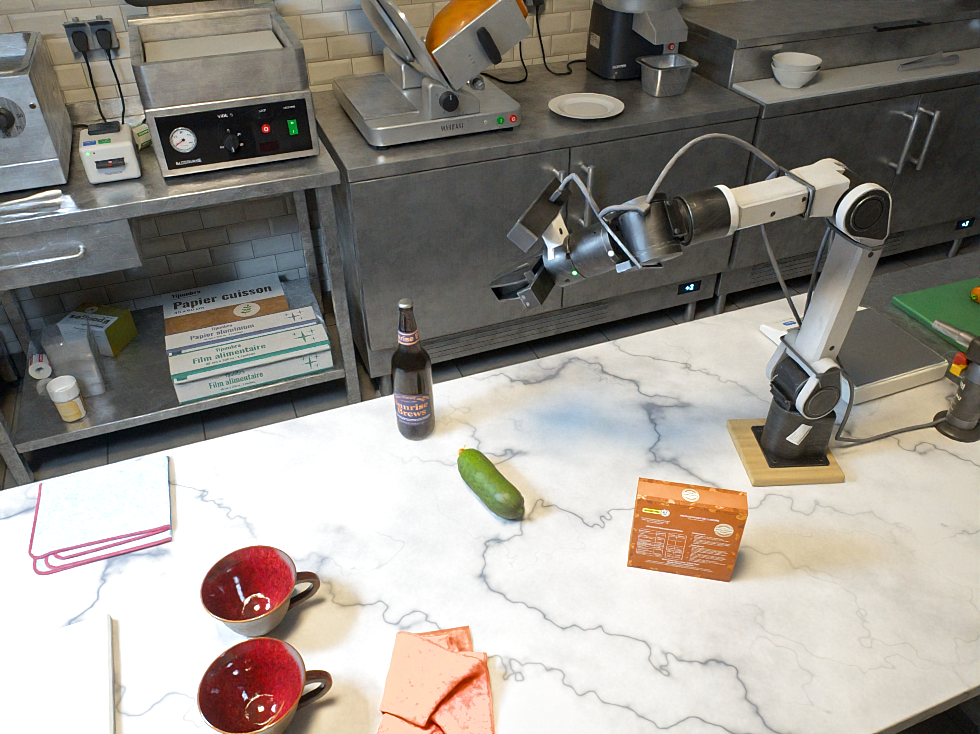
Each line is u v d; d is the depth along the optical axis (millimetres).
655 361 1373
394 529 1068
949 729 1758
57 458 2489
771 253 1098
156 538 1052
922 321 1455
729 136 872
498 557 1029
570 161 2369
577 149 2353
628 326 3067
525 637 932
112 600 979
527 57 2871
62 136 2113
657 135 2432
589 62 2766
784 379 1093
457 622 949
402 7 2610
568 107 2484
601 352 1396
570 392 1305
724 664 902
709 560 976
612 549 1038
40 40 2138
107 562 1027
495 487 1066
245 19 2276
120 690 881
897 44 2838
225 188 2027
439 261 2395
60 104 2211
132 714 859
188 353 2416
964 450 1185
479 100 2230
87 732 827
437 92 2164
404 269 2365
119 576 1008
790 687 878
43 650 906
